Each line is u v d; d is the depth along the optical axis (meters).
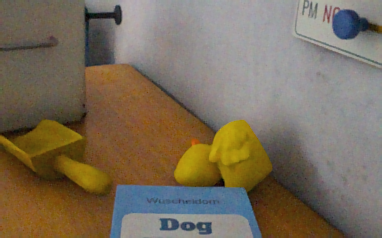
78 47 0.503
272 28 0.428
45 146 0.456
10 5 0.442
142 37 0.746
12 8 0.444
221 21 0.512
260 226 0.368
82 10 0.491
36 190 0.393
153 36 0.702
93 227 0.350
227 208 0.323
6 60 0.463
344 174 0.364
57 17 0.474
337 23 0.299
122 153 0.476
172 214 0.311
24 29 0.460
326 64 0.368
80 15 0.490
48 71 0.494
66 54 0.497
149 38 0.719
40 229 0.340
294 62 0.406
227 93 0.522
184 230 0.295
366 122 0.335
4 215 0.352
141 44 0.755
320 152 0.389
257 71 0.462
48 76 0.496
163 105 0.619
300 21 0.372
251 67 0.471
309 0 0.358
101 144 0.492
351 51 0.324
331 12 0.337
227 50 0.510
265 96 0.455
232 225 0.304
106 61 0.959
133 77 0.729
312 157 0.400
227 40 0.507
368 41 0.308
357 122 0.344
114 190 0.406
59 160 0.397
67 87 0.514
